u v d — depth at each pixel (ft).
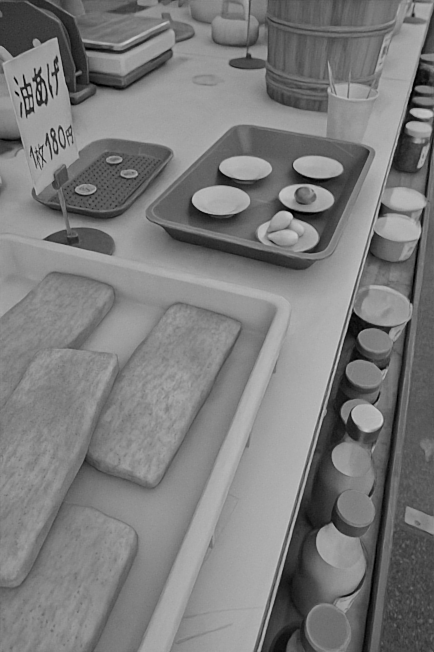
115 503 1.038
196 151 2.401
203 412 1.216
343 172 2.238
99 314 1.411
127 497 1.048
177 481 1.078
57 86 1.468
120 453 1.055
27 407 1.090
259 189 2.105
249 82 3.196
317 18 2.494
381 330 2.569
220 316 1.394
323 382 1.328
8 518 0.881
